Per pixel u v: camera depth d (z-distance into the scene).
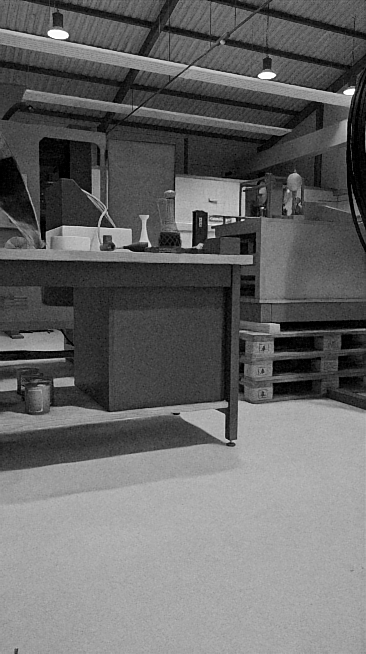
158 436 2.634
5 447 2.447
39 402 2.210
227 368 2.469
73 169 4.108
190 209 17.719
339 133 17.670
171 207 2.420
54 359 5.008
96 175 16.314
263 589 1.357
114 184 4.088
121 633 1.186
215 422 2.897
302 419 2.976
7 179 1.948
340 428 2.807
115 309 2.237
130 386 2.297
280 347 3.751
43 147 4.104
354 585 1.380
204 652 1.129
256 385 3.314
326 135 18.246
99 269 2.155
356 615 1.258
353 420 2.968
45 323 4.087
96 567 1.451
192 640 1.166
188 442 2.543
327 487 2.017
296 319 3.555
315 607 1.286
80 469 2.178
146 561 1.483
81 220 2.269
